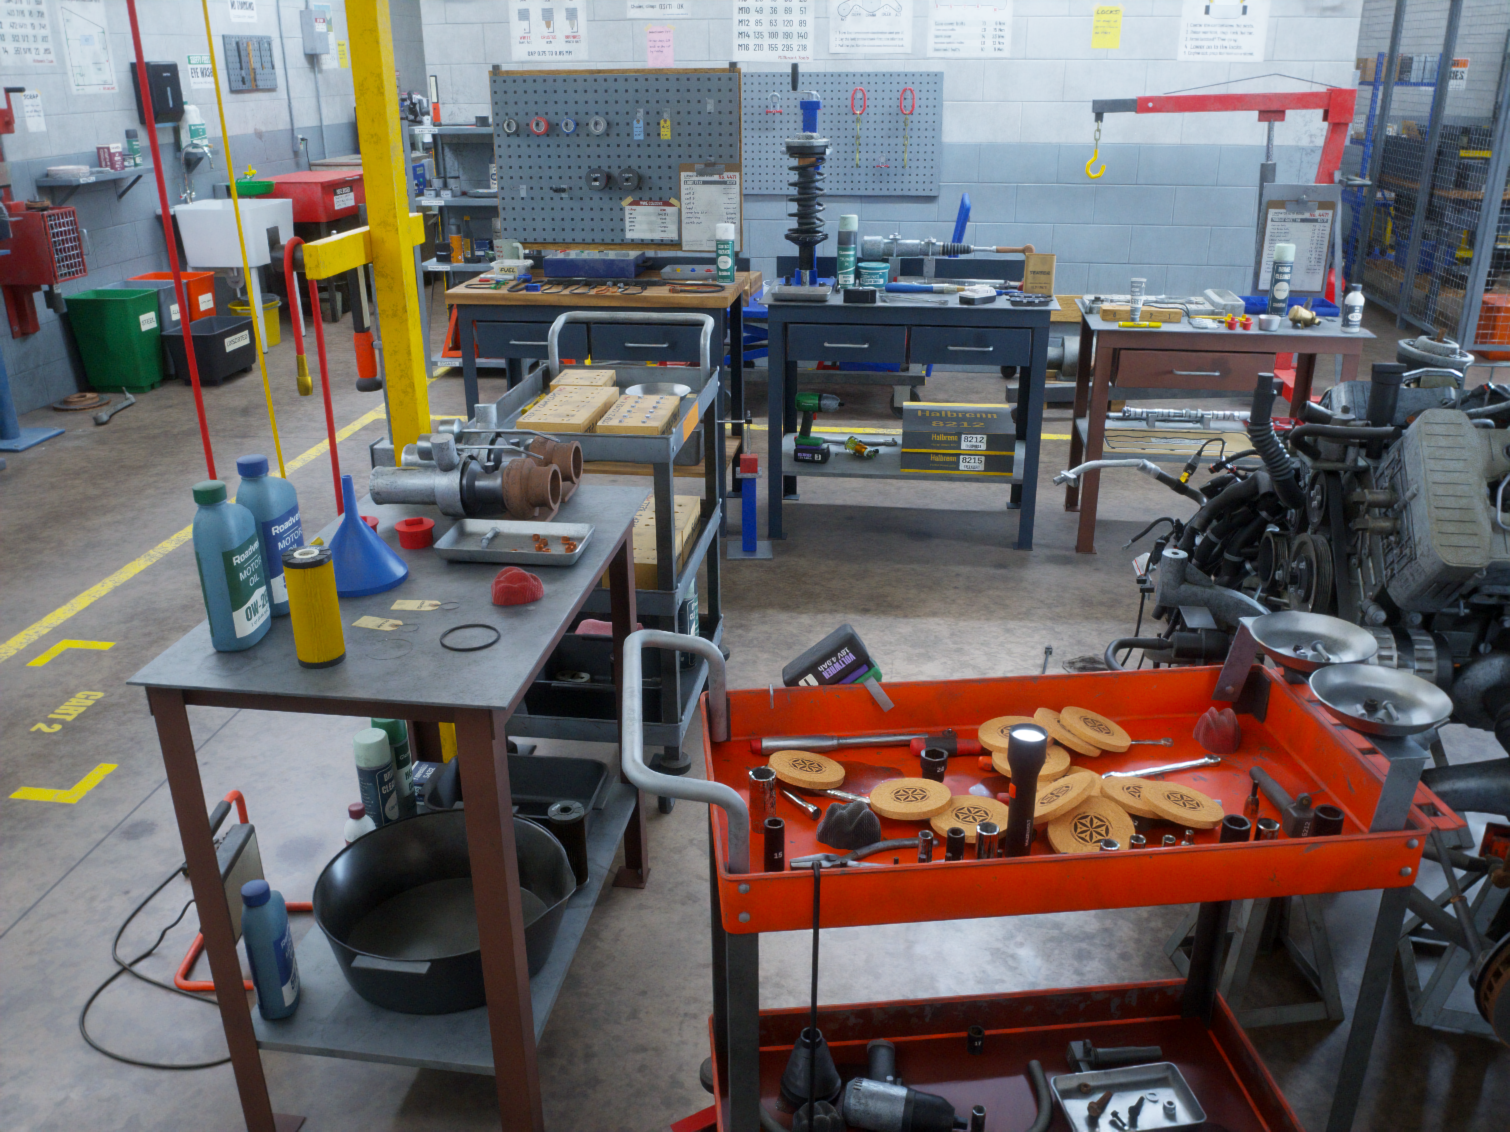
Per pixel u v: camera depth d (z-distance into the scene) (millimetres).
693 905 2573
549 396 2785
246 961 2413
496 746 1652
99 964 2402
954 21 6260
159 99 7056
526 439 2552
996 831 1412
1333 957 2398
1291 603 2417
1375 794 1488
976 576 4198
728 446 4792
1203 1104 1831
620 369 3089
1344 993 2303
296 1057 2176
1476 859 2009
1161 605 2746
